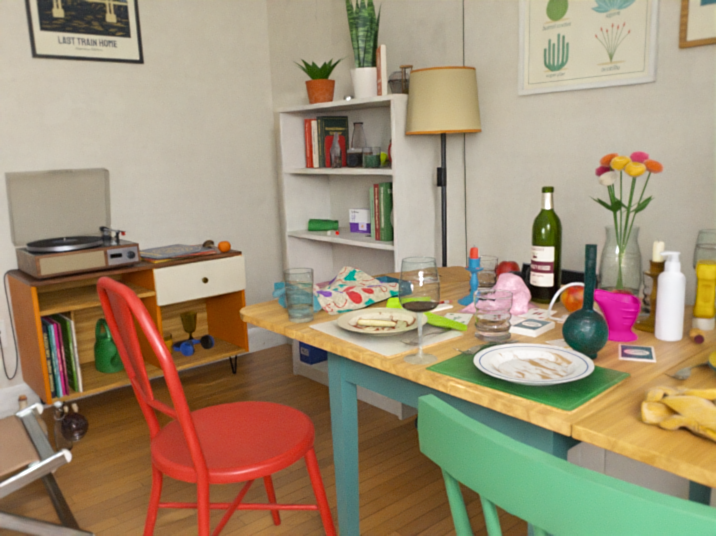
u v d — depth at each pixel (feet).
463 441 2.238
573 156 7.278
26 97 9.070
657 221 6.665
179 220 10.810
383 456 7.846
